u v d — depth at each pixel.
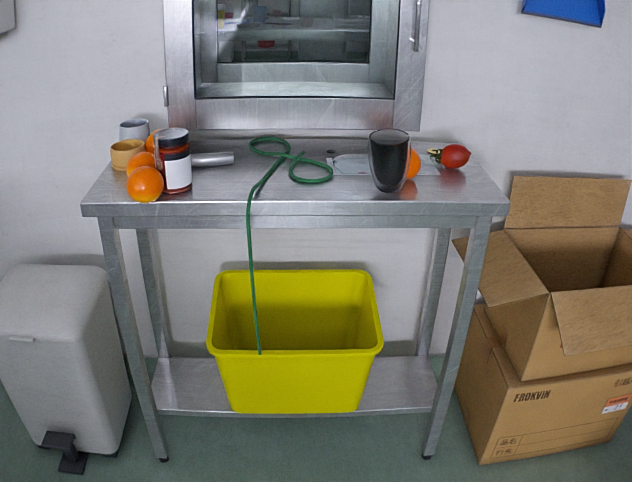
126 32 1.251
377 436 1.636
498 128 1.428
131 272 1.602
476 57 1.327
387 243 1.591
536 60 1.331
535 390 1.355
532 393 1.360
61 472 1.412
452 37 1.300
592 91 1.375
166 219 1.109
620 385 1.389
